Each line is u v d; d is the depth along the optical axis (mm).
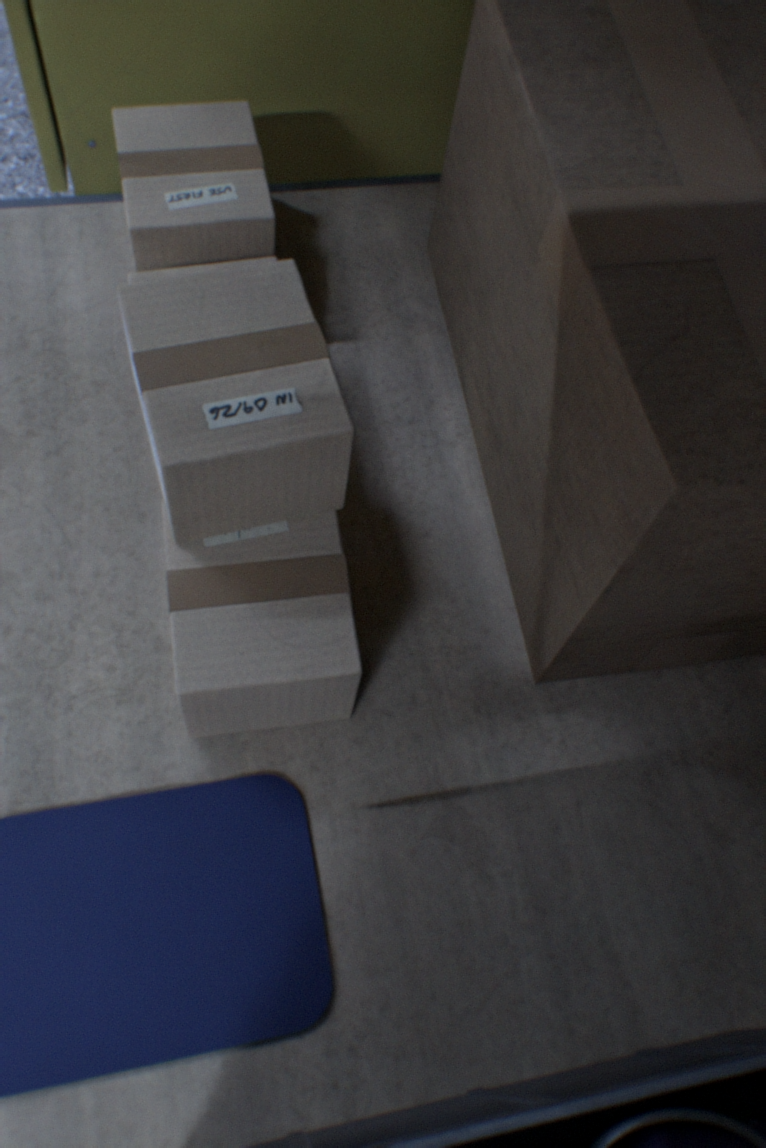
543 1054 497
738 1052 389
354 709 571
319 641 504
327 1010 496
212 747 552
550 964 517
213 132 668
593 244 460
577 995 511
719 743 585
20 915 498
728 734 588
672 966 523
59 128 841
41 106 818
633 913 534
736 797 570
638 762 574
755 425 426
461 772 560
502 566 625
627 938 527
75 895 505
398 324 708
